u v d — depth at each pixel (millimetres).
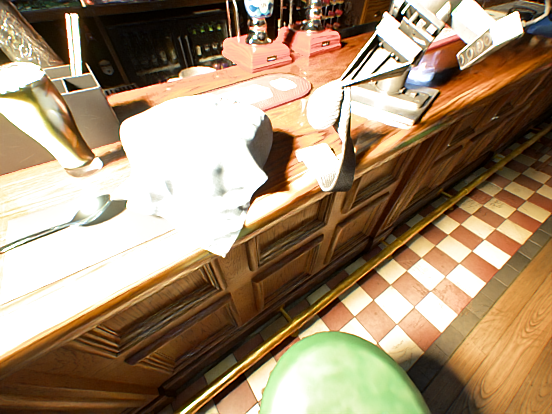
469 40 327
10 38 472
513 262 1465
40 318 282
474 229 1624
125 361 648
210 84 703
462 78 729
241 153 346
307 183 433
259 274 811
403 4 301
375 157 507
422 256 1487
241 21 2378
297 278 1118
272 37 2396
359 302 1302
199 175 341
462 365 1121
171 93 664
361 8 2545
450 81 716
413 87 662
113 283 309
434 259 1474
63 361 500
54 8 1342
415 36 307
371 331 1209
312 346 505
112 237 351
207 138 335
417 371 1103
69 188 419
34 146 437
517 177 1962
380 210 1134
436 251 1511
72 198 404
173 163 337
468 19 309
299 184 428
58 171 448
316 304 1104
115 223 367
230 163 356
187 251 346
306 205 464
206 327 874
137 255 334
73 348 461
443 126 629
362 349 499
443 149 1091
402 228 1627
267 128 428
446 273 1415
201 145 333
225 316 906
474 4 305
